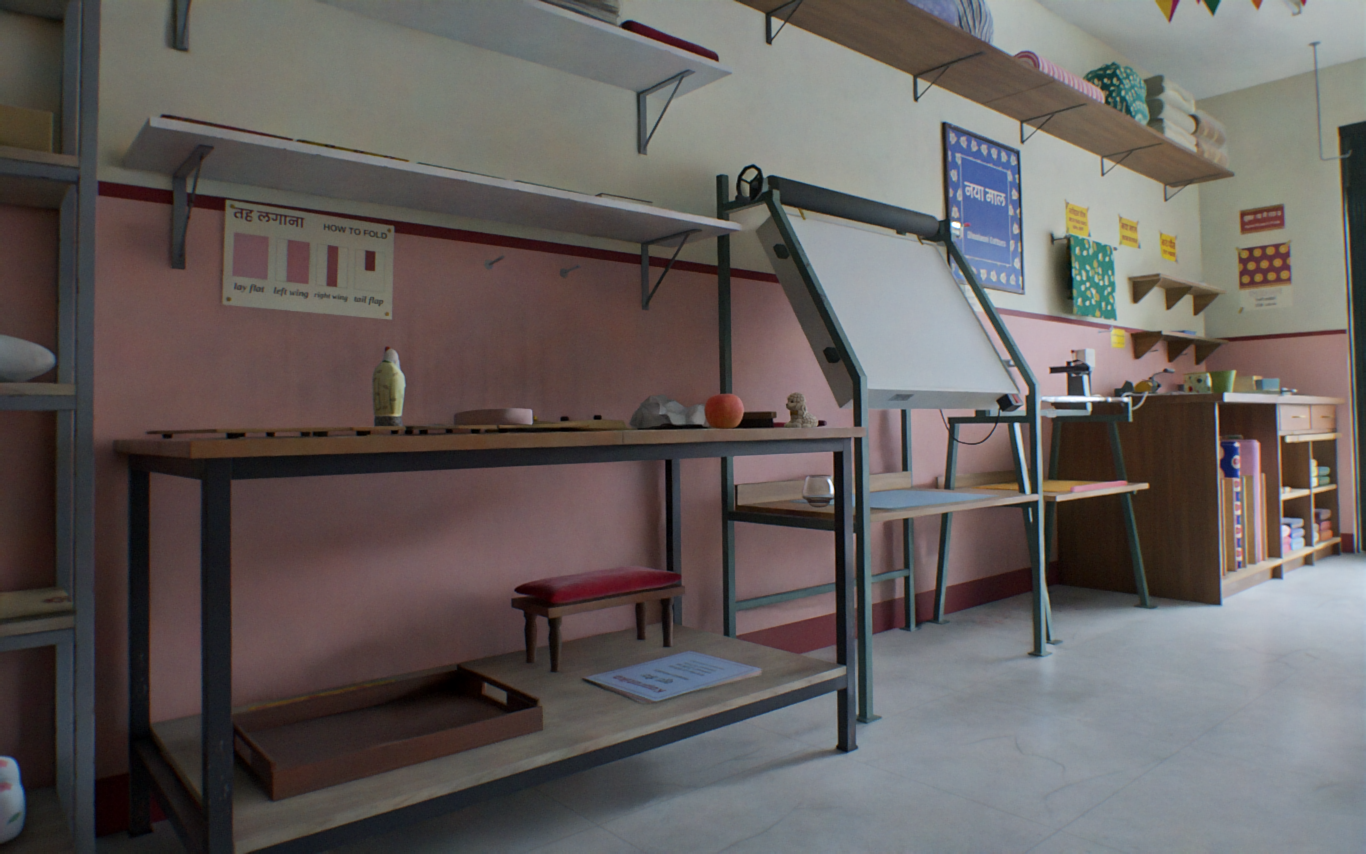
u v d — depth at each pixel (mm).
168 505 1738
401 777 1415
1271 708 2263
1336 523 4742
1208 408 3564
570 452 1563
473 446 1416
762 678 1945
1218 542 3532
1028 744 2054
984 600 3651
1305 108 4971
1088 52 4474
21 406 1318
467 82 2191
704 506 2659
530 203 2056
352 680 1963
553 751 1523
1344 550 4825
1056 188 4185
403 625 2043
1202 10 4212
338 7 1981
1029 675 2613
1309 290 4960
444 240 2139
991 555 3696
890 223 2941
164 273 1744
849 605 2046
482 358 2196
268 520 1859
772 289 2880
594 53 2263
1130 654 2820
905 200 3378
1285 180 5050
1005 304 3836
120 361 1691
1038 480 2848
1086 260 4172
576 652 2196
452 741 1513
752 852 1560
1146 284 4658
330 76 1970
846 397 2380
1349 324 4833
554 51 2246
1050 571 4023
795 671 1995
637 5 2551
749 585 2771
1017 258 3900
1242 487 3829
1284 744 2010
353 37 2006
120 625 1678
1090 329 4366
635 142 2531
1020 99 3693
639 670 2008
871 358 2431
